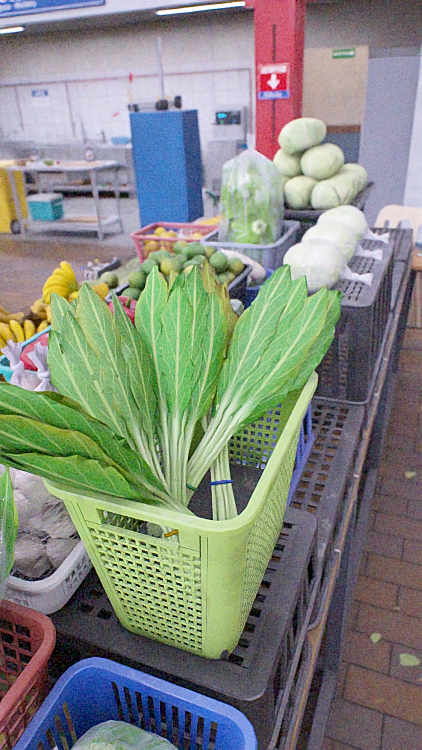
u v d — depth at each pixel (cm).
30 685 55.7
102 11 530.5
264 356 65.9
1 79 977.0
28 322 135.7
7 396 41.1
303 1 385.9
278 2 372.2
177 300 66.5
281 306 66.2
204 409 66.8
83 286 61.3
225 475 66.8
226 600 54.5
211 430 66.5
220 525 46.5
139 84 886.5
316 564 83.3
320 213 192.7
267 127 412.7
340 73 883.1
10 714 53.1
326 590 93.5
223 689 59.0
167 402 65.4
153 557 53.9
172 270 75.4
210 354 67.7
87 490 51.5
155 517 48.0
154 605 59.4
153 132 597.1
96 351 60.3
